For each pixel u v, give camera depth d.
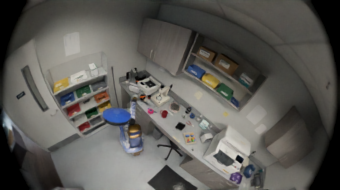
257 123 1.010
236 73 1.034
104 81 1.375
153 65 1.934
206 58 1.047
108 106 1.610
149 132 1.986
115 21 0.992
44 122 0.597
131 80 1.853
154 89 1.771
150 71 2.058
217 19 0.912
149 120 1.570
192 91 1.584
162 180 1.400
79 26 0.652
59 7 0.269
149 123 1.627
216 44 1.059
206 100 1.474
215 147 1.026
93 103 1.332
